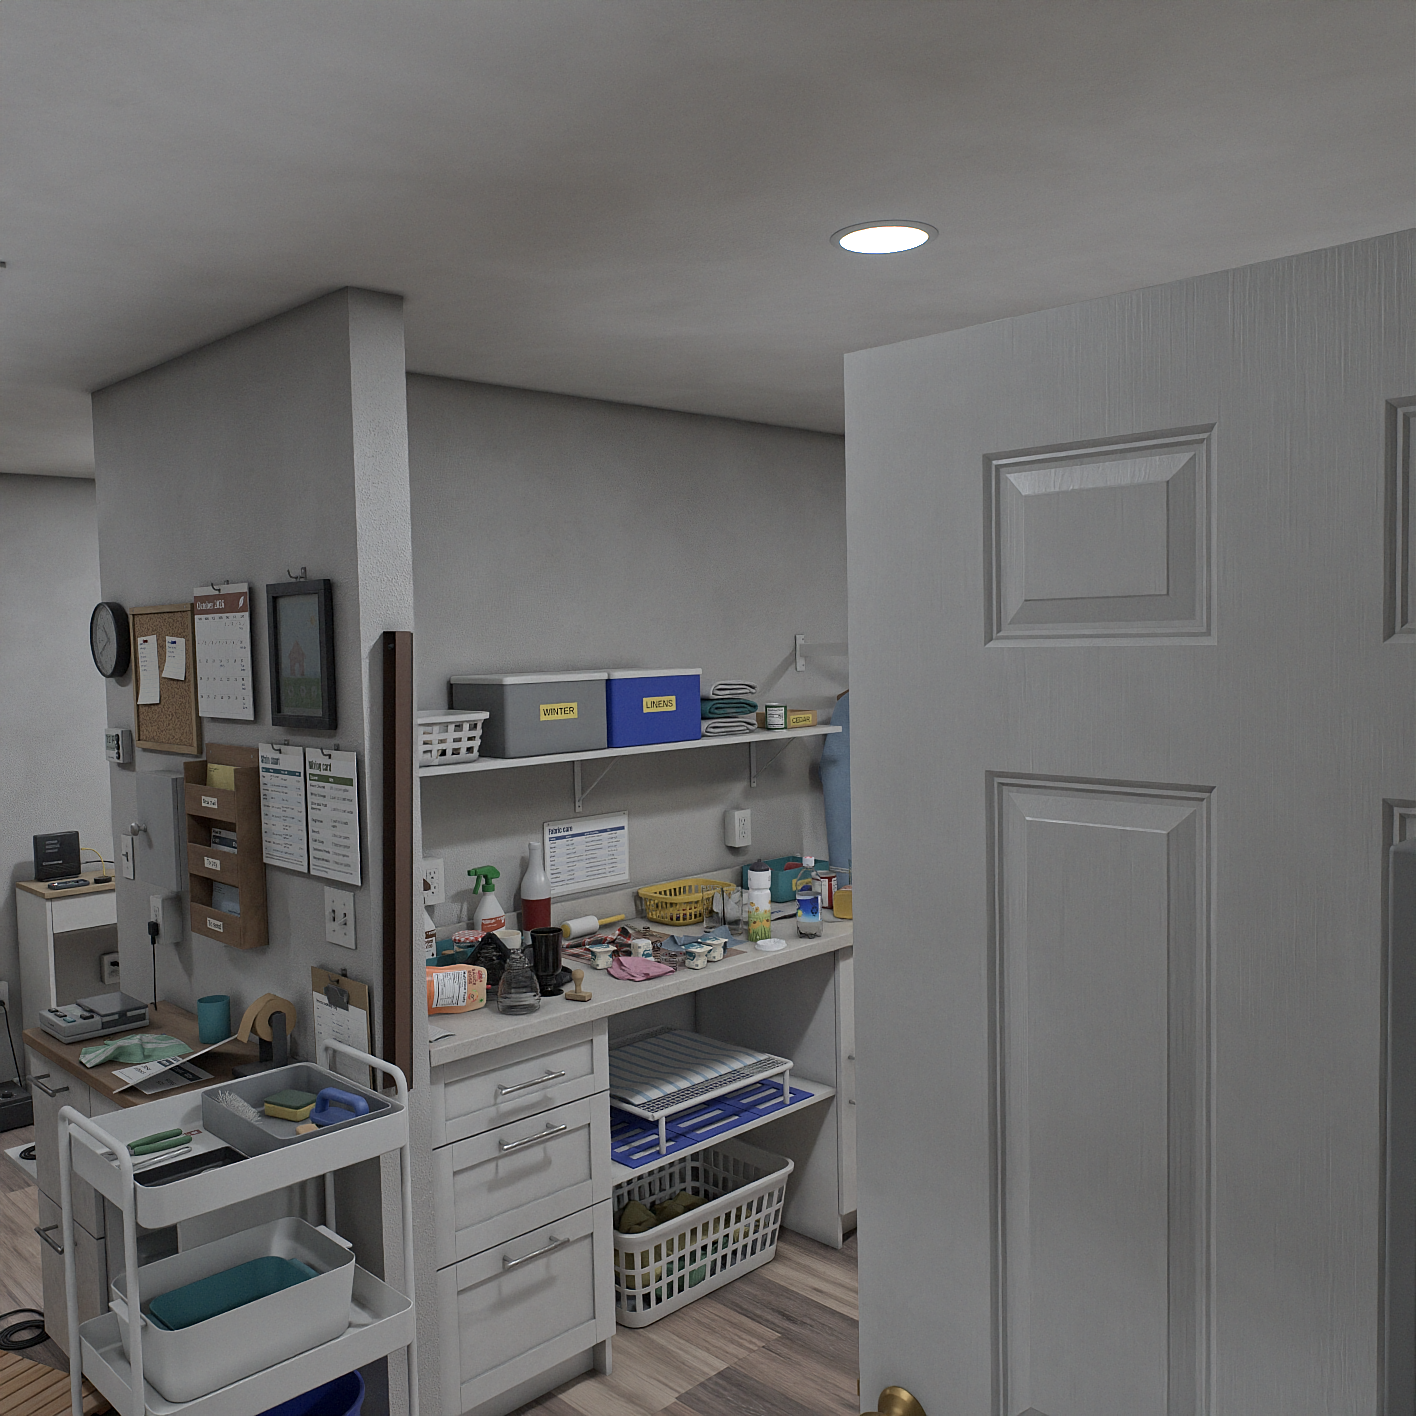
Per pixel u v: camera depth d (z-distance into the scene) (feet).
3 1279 11.781
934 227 7.147
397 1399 8.525
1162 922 3.651
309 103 5.326
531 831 11.701
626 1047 12.029
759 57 4.993
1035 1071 3.977
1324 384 3.256
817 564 14.390
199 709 9.876
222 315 8.718
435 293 8.283
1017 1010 4.026
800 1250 12.000
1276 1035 3.435
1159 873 3.649
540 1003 9.679
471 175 6.193
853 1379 9.911
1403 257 3.110
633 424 12.432
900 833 4.295
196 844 9.729
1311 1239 3.400
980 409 3.981
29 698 16.505
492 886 11.004
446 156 5.943
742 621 13.567
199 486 9.786
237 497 9.334
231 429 9.341
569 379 11.135
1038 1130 3.981
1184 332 3.507
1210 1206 3.610
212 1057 9.297
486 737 10.648
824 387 11.755
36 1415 9.456
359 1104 7.715
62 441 13.864
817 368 10.901
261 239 7.101
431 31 4.720
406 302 8.487
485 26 4.691
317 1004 8.782
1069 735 3.825
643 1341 10.510
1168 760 3.609
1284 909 3.402
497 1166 9.196
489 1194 9.154
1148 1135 3.719
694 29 4.750
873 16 4.680
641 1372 10.068
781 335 9.664
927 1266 4.316
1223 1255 3.575
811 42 4.875
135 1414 6.784
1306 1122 3.392
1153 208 6.907
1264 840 3.429
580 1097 9.685
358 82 5.137
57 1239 9.882
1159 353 3.561
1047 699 3.871
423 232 7.041
